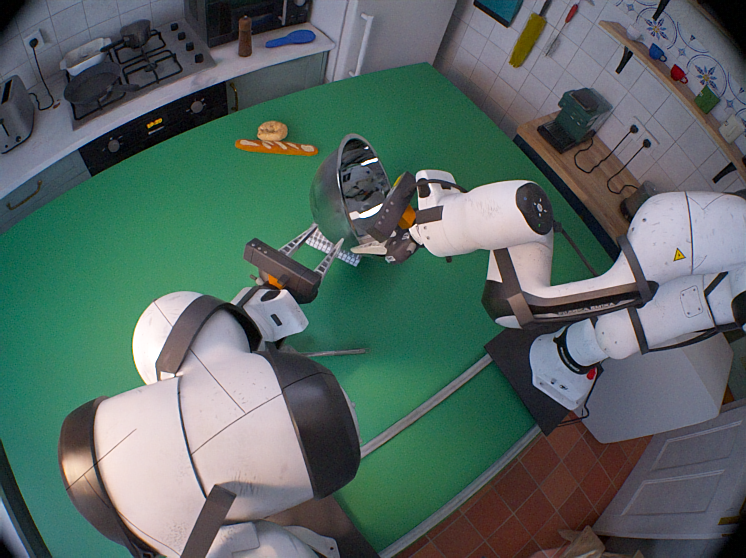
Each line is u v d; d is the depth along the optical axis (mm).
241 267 935
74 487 164
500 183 471
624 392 1505
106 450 179
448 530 1541
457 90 1414
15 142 912
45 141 968
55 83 1091
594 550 1337
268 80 1431
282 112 1183
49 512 574
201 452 193
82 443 176
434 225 538
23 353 713
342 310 939
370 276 990
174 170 1018
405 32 1483
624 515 1475
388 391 877
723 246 316
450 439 853
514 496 1654
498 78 1818
